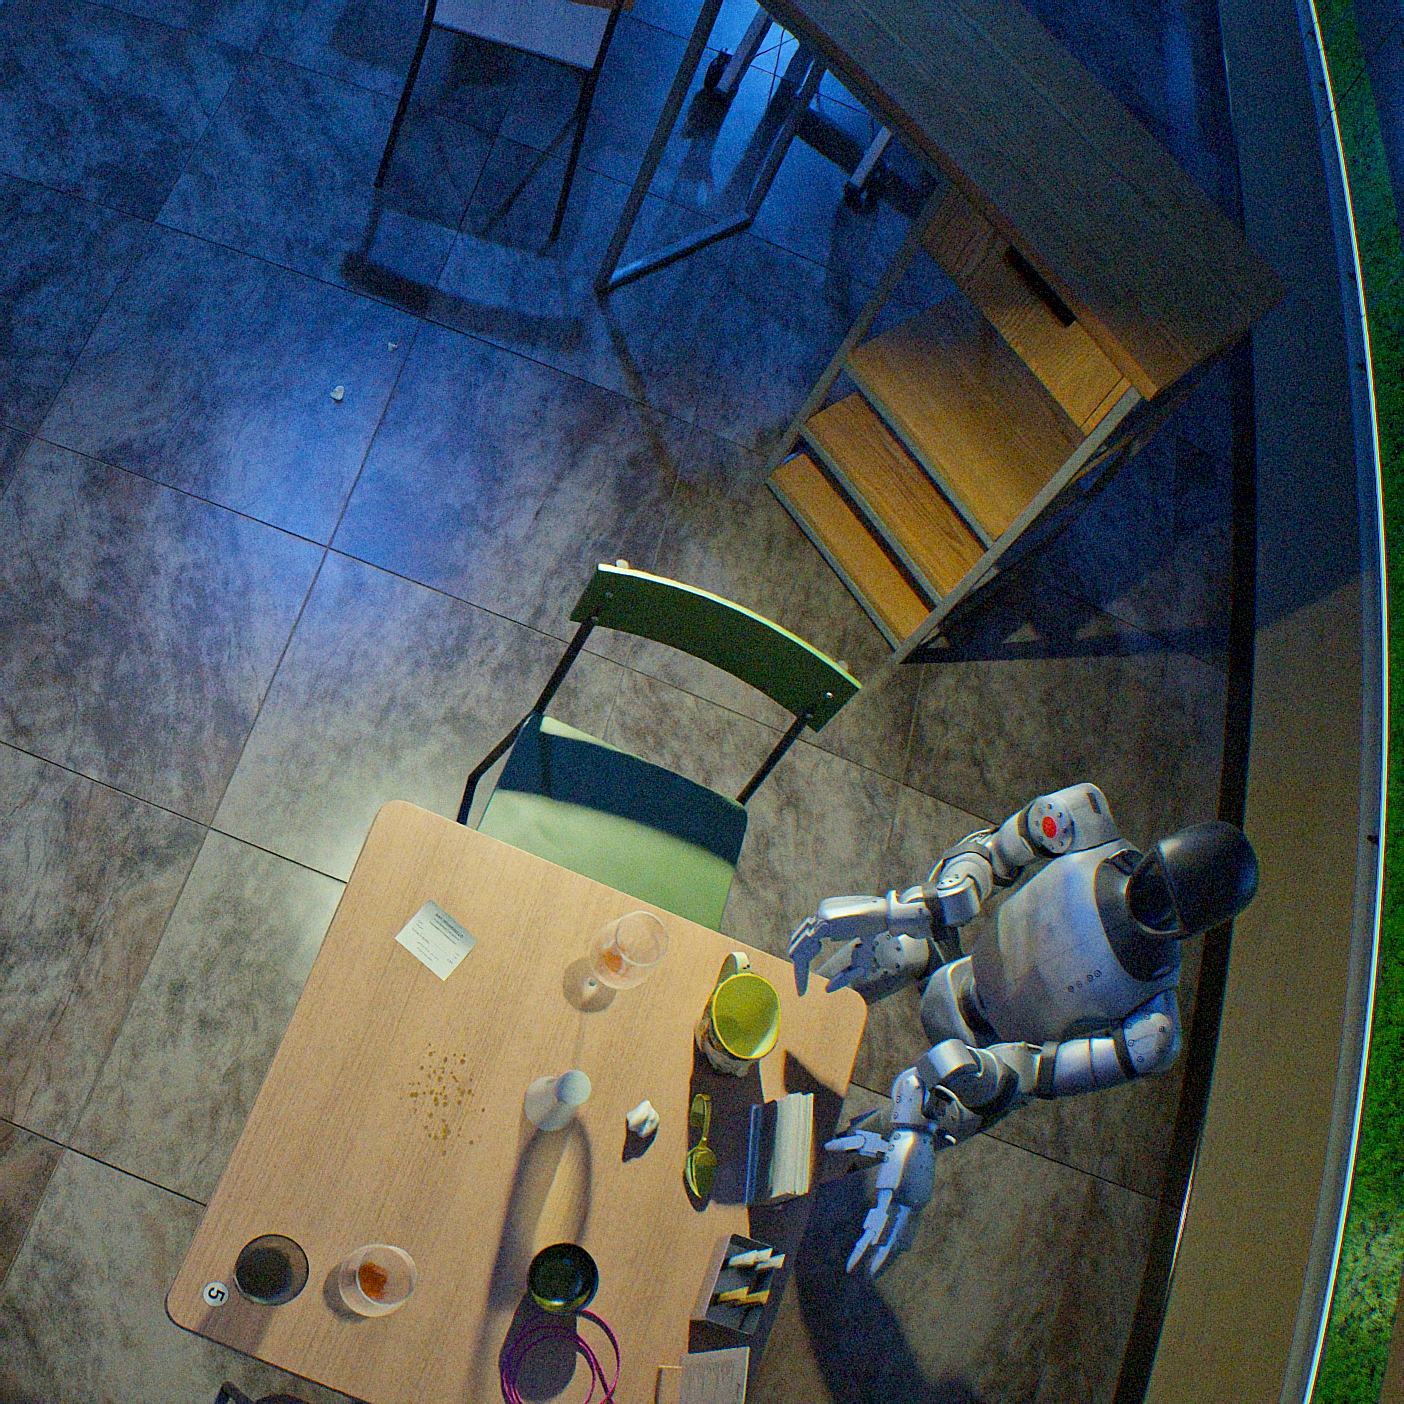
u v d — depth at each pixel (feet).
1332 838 8.040
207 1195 8.289
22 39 11.794
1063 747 9.393
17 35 11.813
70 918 8.929
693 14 12.166
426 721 9.442
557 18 9.993
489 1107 6.066
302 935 8.896
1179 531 10.130
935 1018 6.281
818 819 9.188
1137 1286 7.895
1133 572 9.970
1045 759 9.357
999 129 7.387
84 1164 8.356
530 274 10.876
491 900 6.423
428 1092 6.094
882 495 9.187
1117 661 9.666
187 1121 8.457
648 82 11.771
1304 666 8.876
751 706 9.500
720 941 6.344
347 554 9.905
